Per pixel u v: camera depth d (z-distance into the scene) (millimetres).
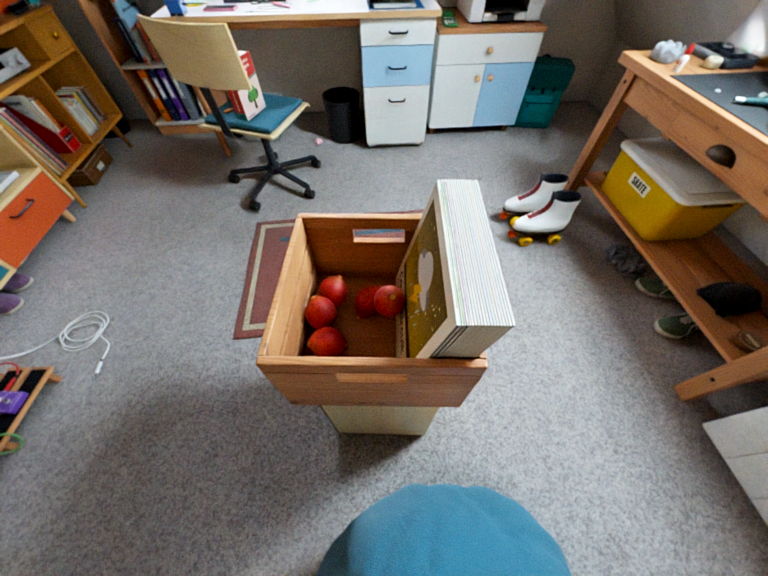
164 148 2119
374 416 830
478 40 1749
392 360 466
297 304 637
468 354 466
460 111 2062
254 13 1458
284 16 1462
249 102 1436
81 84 1842
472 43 1758
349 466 985
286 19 1472
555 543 671
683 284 1172
